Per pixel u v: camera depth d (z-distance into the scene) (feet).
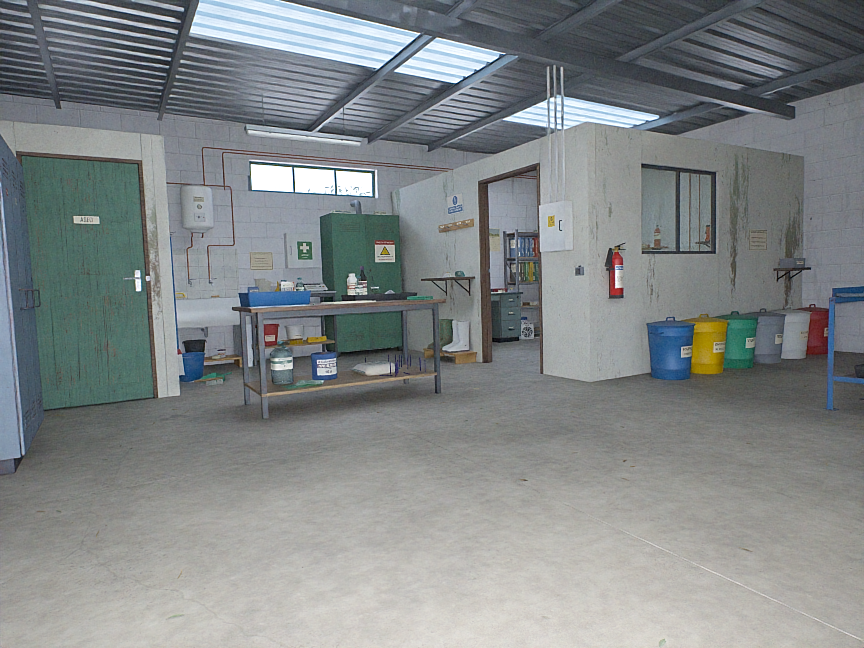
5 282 9.485
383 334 25.281
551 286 17.545
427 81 19.129
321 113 22.320
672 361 16.259
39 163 14.479
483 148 28.688
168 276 16.128
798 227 21.690
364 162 26.020
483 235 20.659
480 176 20.431
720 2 14.152
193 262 22.472
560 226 16.535
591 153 15.989
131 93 19.601
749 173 19.897
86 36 15.245
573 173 16.423
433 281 23.852
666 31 15.936
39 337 14.654
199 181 22.492
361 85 19.229
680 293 18.283
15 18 14.111
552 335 17.650
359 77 18.606
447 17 13.821
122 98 20.089
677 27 15.491
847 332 20.795
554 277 17.402
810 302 21.823
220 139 22.812
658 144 17.404
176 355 16.333
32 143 14.385
